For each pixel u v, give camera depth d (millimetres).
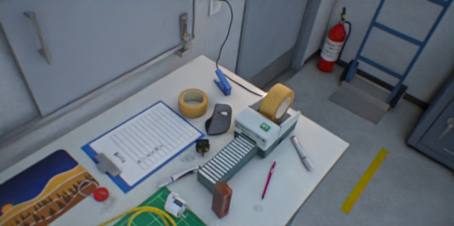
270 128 1027
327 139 1176
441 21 2172
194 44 1472
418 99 2537
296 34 2504
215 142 1123
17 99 962
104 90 1204
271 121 1065
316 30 2587
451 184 2086
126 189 971
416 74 2453
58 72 984
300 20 2422
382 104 2485
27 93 976
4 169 1055
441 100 1934
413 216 1908
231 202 975
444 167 2175
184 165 1049
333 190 1981
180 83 1309
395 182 2060
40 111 1009
